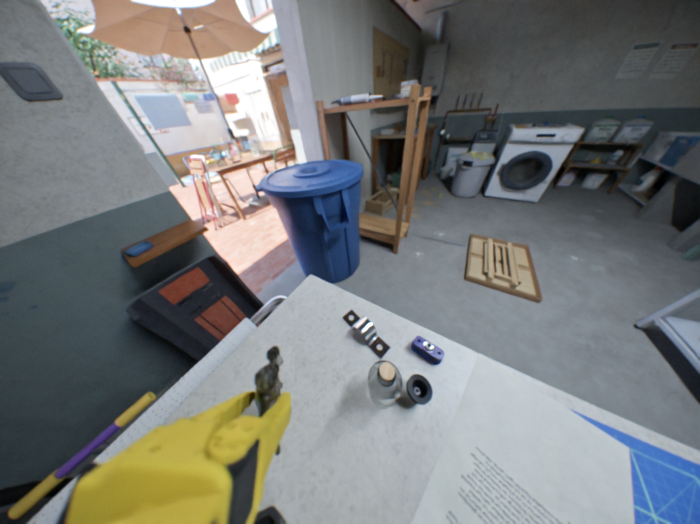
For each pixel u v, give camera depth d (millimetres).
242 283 974
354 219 1196
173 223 806
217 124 6043
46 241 536
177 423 86
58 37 458
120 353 764
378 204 2214
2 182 450
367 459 185
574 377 831
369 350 273
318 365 262
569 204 2105
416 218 2160
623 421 184
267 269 1667
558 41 1958
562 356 905
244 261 1794
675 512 133
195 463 66
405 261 1587
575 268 1346
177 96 3737
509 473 167
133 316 641
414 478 172
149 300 734
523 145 1936
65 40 493
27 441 588
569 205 2087
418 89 898
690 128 1796
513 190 2213
